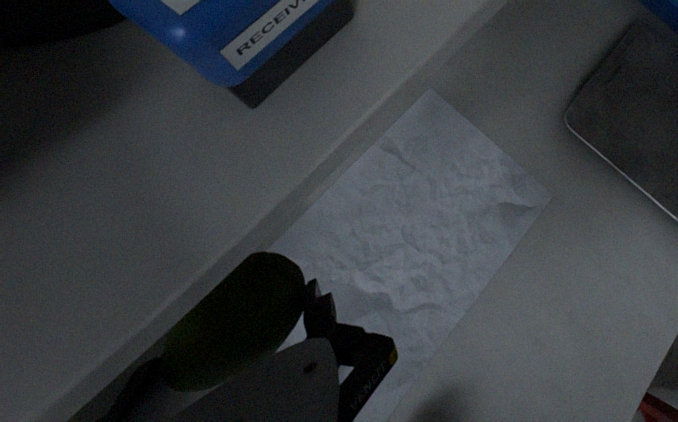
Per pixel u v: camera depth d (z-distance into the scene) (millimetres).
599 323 625
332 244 597
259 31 183
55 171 200
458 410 559
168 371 321
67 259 191
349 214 615
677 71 772
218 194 205
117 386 527
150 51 222
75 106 209
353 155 644
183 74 221
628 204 694
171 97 216
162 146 208
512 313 609
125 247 194
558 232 659
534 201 669
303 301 351
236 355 321
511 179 674
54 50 216
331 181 626
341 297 577
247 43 181
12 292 188
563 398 584
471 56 733
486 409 565
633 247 672
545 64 753
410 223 625
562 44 773
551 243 652
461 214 643
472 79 719
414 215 630
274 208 209
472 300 605
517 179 675
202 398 282
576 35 784
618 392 599
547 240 652
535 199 670
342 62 238
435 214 636
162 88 217
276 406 266
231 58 178
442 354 576
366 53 242
